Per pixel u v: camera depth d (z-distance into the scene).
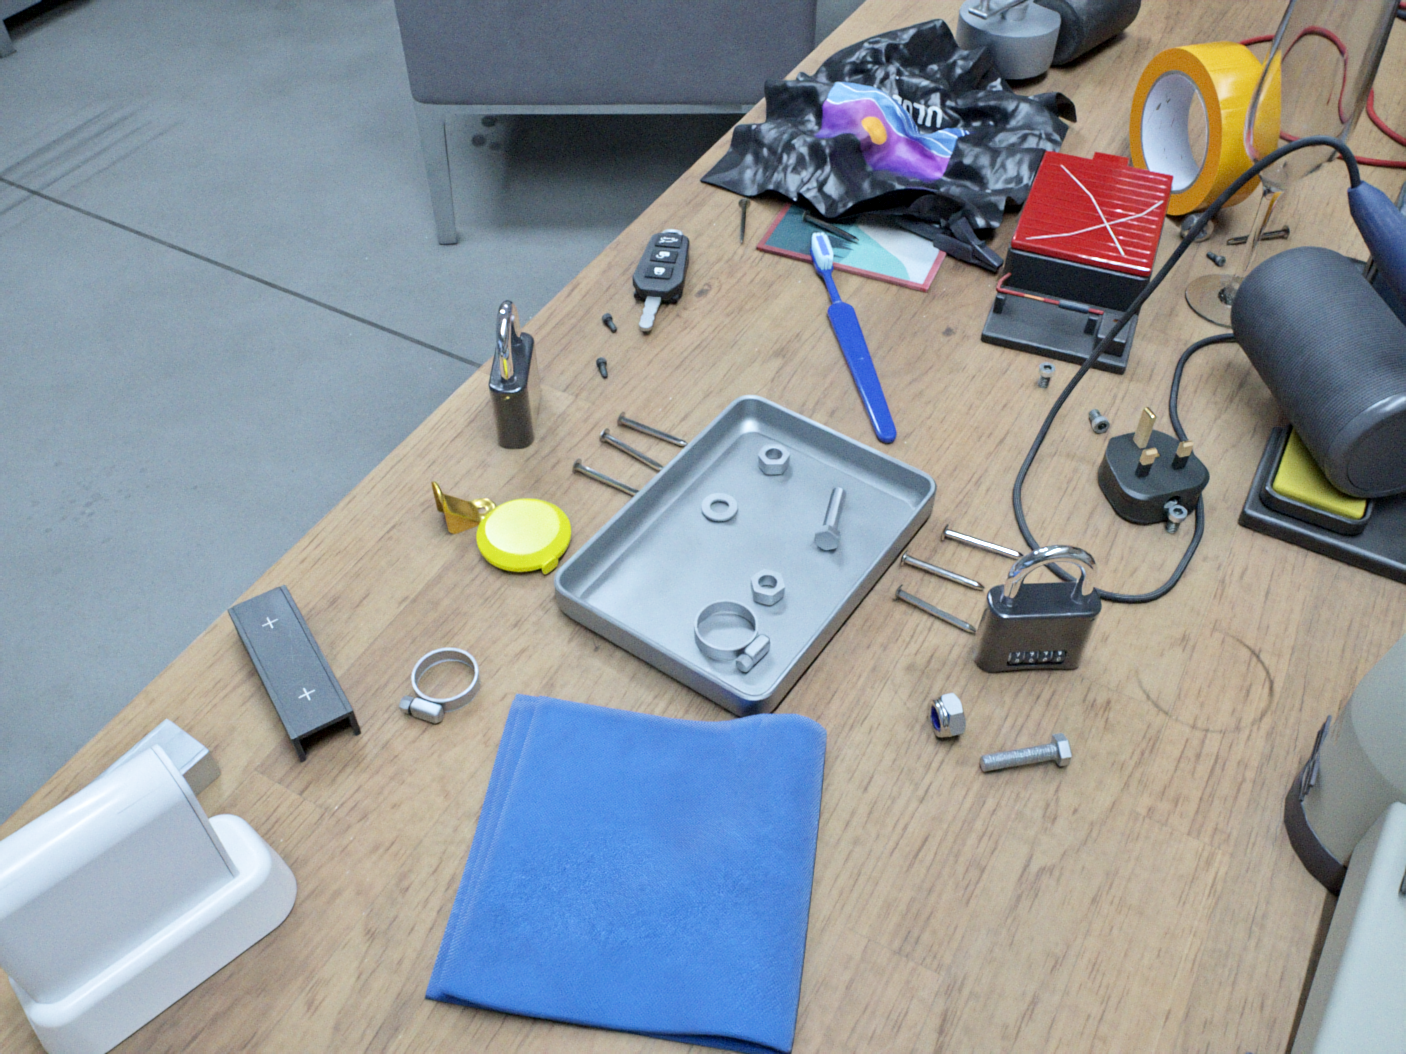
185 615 1.783
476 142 2.648
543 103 2.168
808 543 0.666
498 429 0.709
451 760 0.578
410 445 0.720
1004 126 0.919
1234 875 0.539
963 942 0.519
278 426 2.051
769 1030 0.481
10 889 0.421
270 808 0.561
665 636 0.623
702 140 2.656
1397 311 0.705
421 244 2.398
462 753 0.581
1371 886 0.468
